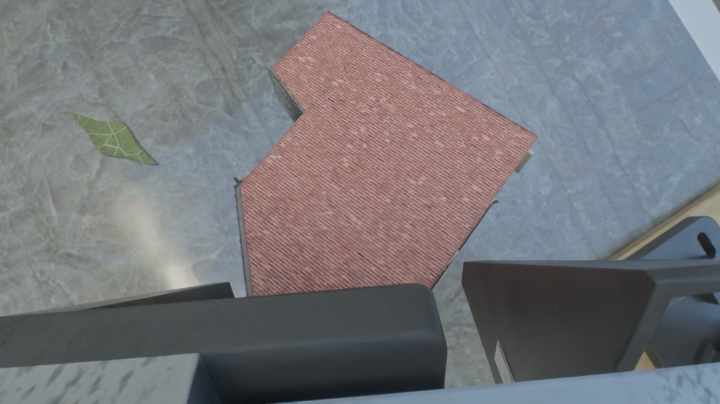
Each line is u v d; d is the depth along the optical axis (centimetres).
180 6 26.9
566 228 27.4
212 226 26.2
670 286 5.3
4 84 26.0
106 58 26.5
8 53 26.1
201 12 27.0
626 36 28.4
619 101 28.1
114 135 26.1
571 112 27.9
